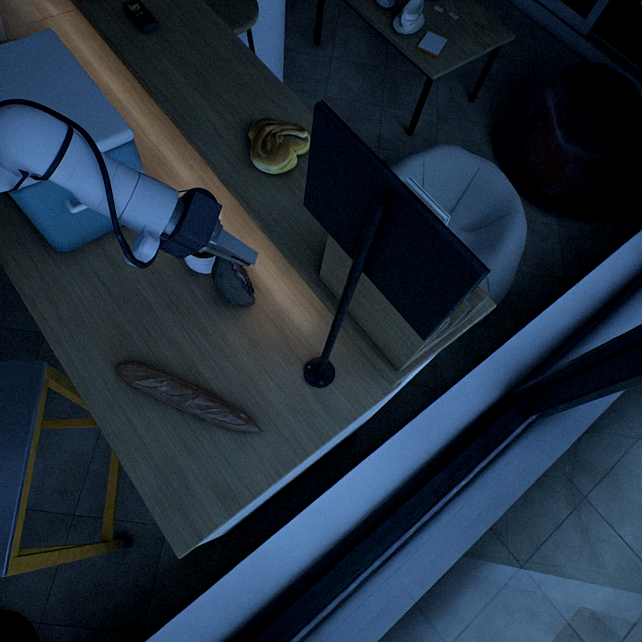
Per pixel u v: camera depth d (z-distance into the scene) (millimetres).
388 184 443
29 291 1003
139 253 562
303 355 1011
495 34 2332
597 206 2381
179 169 1181
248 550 1637
